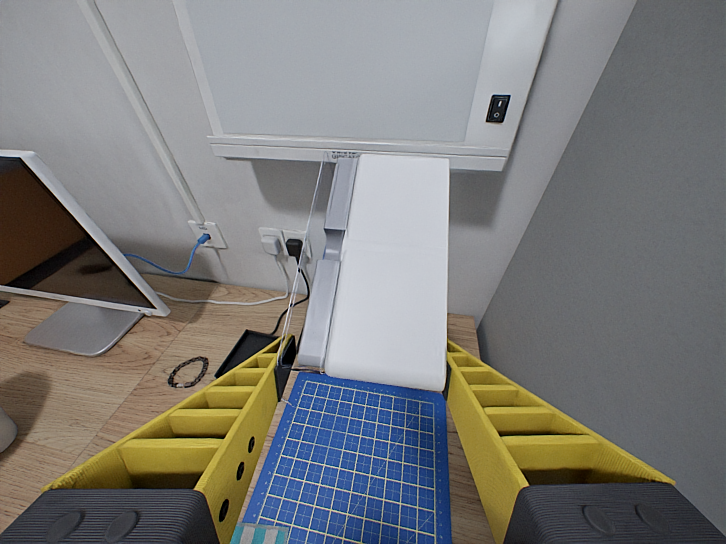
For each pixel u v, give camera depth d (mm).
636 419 214
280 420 467
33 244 436
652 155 226
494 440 62
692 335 180
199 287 720
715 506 157
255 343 576
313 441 442
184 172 513
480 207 453
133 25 361
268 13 284
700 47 195
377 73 299
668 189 209
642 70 246
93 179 566
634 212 239
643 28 249
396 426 457
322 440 443
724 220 169
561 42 299
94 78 419
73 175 569
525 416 71
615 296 250
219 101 348
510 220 460
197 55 320
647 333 213
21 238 430
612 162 272
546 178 402
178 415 69
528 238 440
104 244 411
